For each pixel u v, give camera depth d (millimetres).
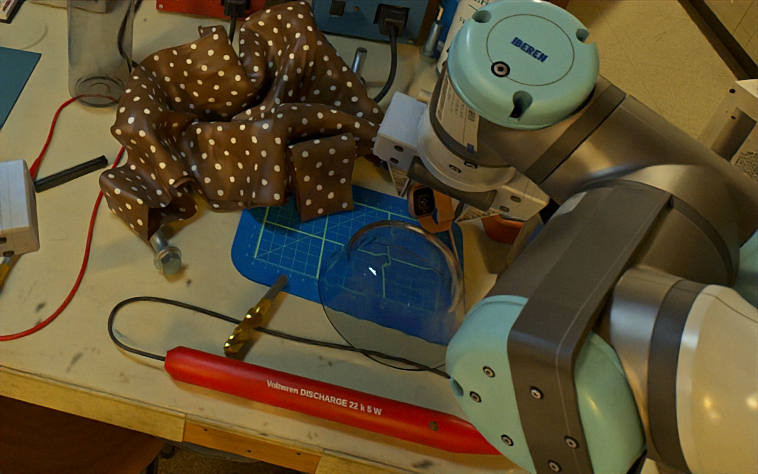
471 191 452
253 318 520
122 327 527
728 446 218
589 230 284
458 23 730
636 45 2204
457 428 452
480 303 274
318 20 832
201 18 867
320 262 576
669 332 233
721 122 1434
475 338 258
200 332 525
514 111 341
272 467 1179
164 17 867
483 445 449
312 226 605
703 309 232
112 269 568
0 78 760
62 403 503
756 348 221
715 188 303
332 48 688
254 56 696
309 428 470
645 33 2259
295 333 526
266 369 483
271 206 622
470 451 450
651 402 230
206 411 478
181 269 570
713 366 222
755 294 291
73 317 533
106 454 711
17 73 768
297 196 608
